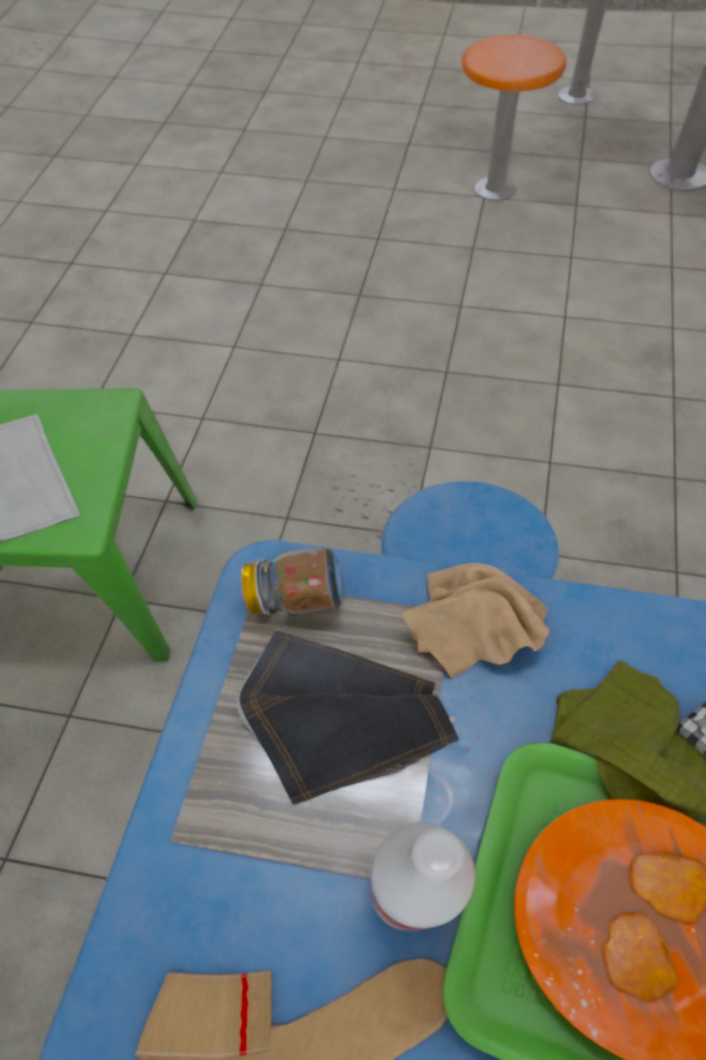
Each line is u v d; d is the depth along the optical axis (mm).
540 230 2658
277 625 976
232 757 881
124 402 1622
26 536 1432
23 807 1582
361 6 3624
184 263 2576
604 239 2626
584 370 2276
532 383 2248
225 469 2078
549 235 2642
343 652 951
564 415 2176
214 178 2854
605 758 842
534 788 855
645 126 3022
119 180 2852
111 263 2579
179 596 1857
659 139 2969
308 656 948
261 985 754
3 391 1643
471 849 825
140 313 2437
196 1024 735
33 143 2994
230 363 2308
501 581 941
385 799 853
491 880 796
